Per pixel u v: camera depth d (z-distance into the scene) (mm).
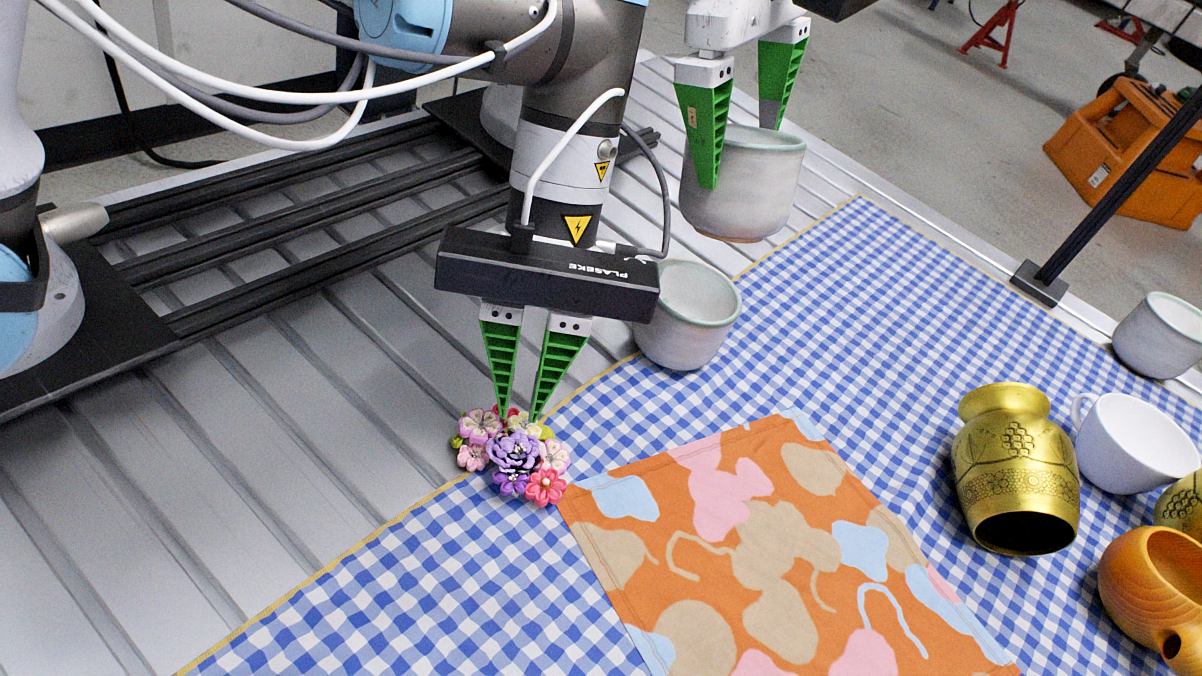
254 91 281
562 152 445
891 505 630
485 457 550
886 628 549
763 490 609
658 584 526
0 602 417
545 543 527
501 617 482
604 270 425
